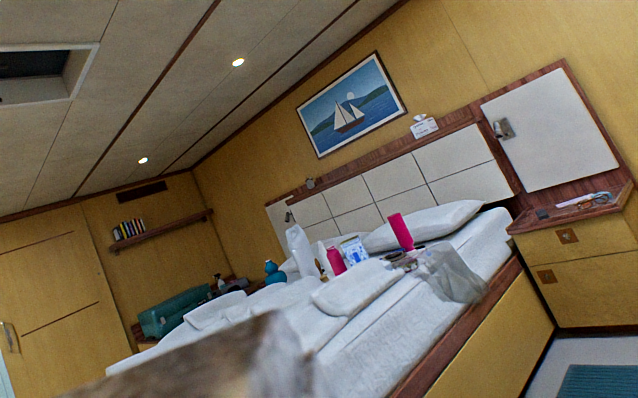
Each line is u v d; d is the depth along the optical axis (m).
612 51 1.940
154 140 3.344
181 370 0.437
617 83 1.951
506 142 2.309
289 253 3.889
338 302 1.545
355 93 3.022
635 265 1.676
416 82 2.676
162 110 2.770
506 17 2.228
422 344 1.404
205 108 3.105
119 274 4.057
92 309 3.765
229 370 0.370
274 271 2.765
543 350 1.920
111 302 3.880
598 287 1.785
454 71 2.486
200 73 2.446
